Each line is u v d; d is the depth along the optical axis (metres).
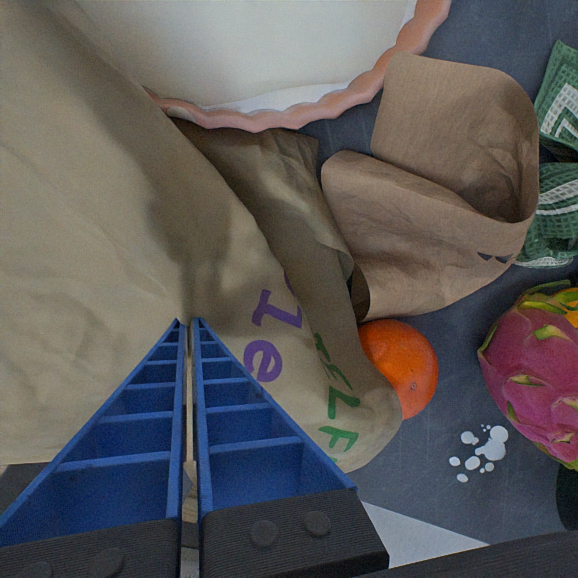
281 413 0.087
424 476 0.313
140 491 0.070
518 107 0.164
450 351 0.300
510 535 0.369
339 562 0.052
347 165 0.199
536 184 0.150
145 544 0.052
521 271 0.314
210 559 0.051
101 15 0.153
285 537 0.055
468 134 0.189
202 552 0.054
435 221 0.181
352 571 0.053
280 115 0.172
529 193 0.160
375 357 0.216
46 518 0.064
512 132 0.176
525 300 0.273
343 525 0.057
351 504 0.061
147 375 0.109
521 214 0.189
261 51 0.177
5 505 0.258
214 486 0.075
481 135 0.188
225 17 0.169
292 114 0.177
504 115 0.174
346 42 0.191
